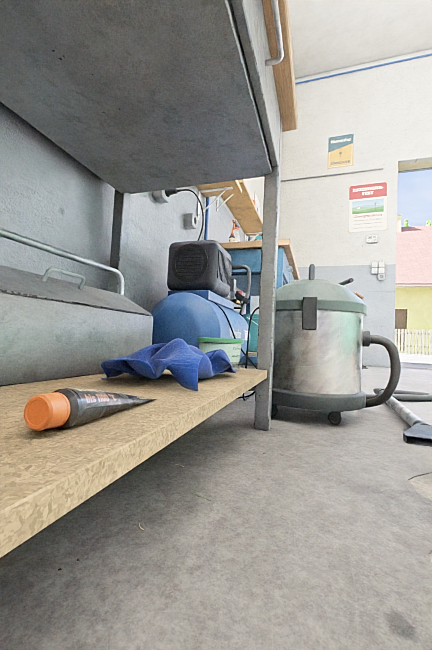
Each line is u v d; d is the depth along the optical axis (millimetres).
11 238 492
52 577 285
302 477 527
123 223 984
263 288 813
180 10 421
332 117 3893
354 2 3120
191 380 425
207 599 270
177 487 470
